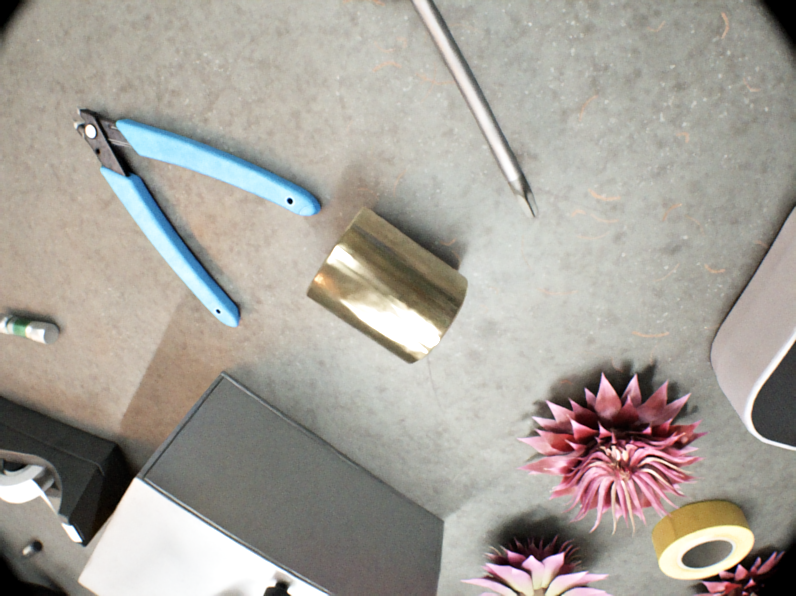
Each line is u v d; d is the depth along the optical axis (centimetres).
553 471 19.8
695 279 15.9
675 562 21.7
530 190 14.3
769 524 21.6
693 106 13.2
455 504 24.9
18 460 26.7
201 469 18.7
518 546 24.7
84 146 18.2
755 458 19.4
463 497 24.5
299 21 14.3
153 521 18.1
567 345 18.4
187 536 18.0
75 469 26.4
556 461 19.6
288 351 21.6
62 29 15.7
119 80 16.4
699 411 18.7
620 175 14.8
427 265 14.8
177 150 16.5
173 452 18.3
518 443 21.7
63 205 20.0
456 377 20.4
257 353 22.1
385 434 23.1
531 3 12.8
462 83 12.9
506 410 20.8
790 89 12.0
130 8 14.9
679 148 13.9
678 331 17.1
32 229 21.2
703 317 16.6
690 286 16.1
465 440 22.2
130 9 15.0
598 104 13.8
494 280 17.6
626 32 12.6
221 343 22.3
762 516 21.3
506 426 21.3
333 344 20.9
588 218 15.7
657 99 13.3
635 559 24.8
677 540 20.8
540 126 14.5
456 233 17.0
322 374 21.9
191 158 16.6
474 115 13.4
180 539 18.4
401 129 15.5
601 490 18.8
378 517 23.0
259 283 20.0
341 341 20.7
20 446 26.8
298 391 22.8
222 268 20.0
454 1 13.2
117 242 20.5
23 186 20.0
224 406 21.7
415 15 13.6
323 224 17.9
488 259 17.2
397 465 24.2
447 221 16.8
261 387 23.2
